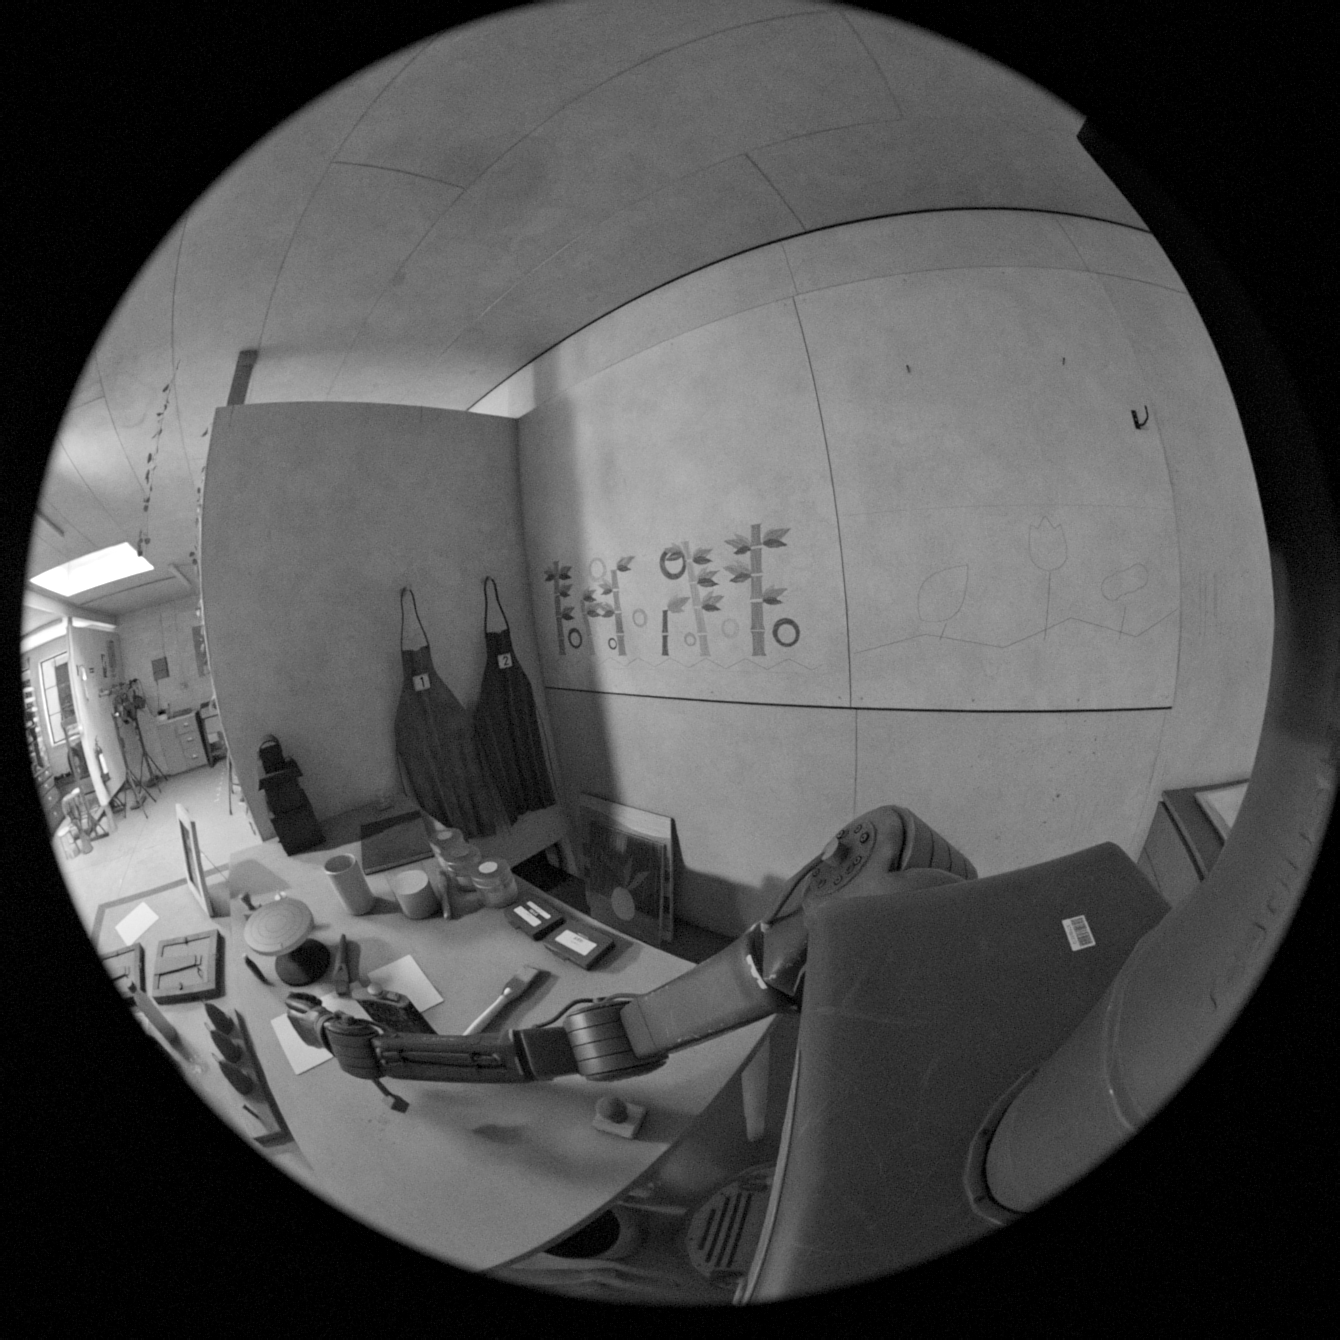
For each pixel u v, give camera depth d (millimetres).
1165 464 499
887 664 1065
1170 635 580
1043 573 791
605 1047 268
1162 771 611
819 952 129
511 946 606
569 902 1862
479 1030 394
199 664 2196
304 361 903
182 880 1068
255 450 776
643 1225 256
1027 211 441
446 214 568
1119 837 696
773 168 580
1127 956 59
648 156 531
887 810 244
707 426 1215
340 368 1082
